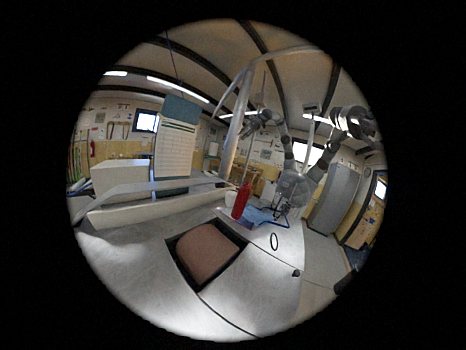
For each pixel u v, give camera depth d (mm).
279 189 706
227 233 734
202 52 312
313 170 468
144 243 141
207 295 81
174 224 261
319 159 426
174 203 296
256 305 57
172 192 439
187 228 266
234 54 352
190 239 218
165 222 252
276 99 1060
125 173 224
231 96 1378
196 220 318
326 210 1129
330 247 694
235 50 287
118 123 907
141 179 296
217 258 174
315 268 450
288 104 1040
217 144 3607
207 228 276
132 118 1204
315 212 1421
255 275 142
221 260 170
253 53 290
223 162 662
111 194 120
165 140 315
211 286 105
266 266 168
